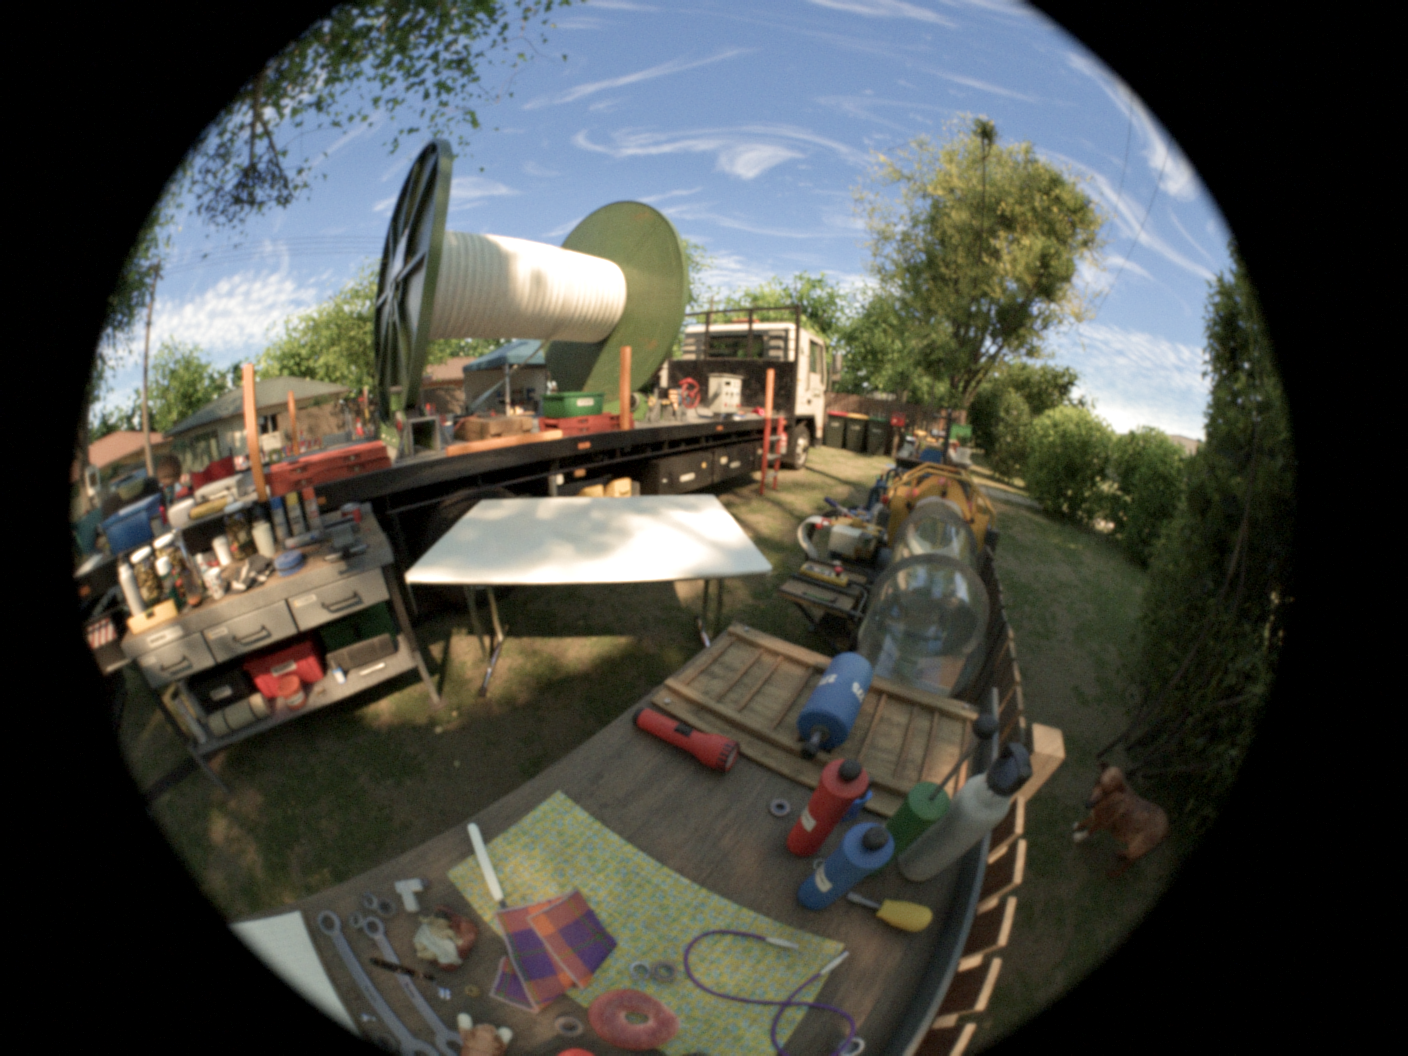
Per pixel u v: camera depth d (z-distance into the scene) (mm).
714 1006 152
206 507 713
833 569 1650
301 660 893
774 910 282
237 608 585
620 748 554
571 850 361
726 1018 134
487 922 223
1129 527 2724
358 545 1035
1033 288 4194
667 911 286
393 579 1124
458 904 235
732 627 863
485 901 253
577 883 312
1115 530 3265
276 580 738
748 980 186
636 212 2900
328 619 897
